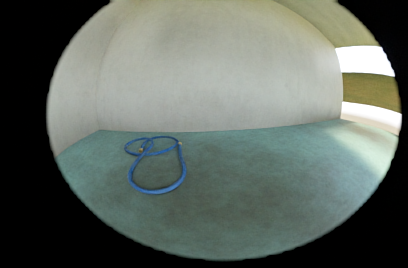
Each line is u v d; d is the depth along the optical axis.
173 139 0.626
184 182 0.272
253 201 0.198
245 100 0.875
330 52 1.267
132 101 0.621
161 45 0.582
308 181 0.237
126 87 0.580
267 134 0.801
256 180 0.296
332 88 1.383
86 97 0.353
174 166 0.354
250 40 0.764
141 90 0.628
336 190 0.127
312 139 0.644
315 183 0.213
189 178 0.296
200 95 0.766
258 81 0.872
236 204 0.190
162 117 0.718
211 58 0.722
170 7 0.437
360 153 0.255
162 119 0.721
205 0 0.493
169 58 0.634
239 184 0.280
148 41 0.533
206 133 0.789
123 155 0.335
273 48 0.844
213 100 0.801
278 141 0.652
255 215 0.141
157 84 0.657
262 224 0.104
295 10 0.733
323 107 1.328
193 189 0.244
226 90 0.812
